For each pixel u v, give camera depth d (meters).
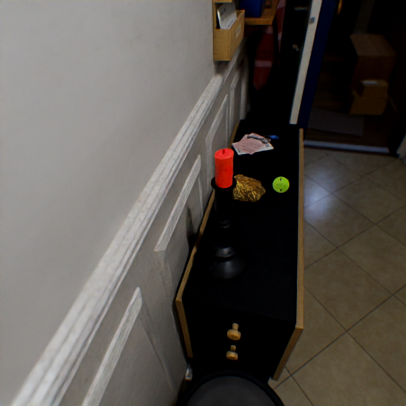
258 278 0.639
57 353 0.276
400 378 1.119
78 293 0.311
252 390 0.729
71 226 0.284
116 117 0.336
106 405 0.409
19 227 0.222
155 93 0.433
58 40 0.234
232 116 1.179
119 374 0.438
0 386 0.228
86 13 0.262
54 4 0.225
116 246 0.366
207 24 0.657
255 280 0.636
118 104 0.336
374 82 2.586
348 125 2.555
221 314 0.629
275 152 1.002
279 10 1.256
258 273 0.649
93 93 0.287
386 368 1.144
